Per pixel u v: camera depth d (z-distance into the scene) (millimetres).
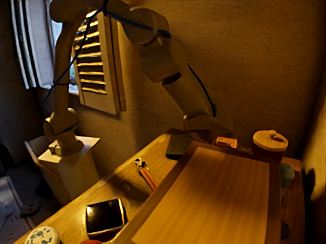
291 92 453
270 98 499
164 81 334
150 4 605
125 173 417
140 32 266
